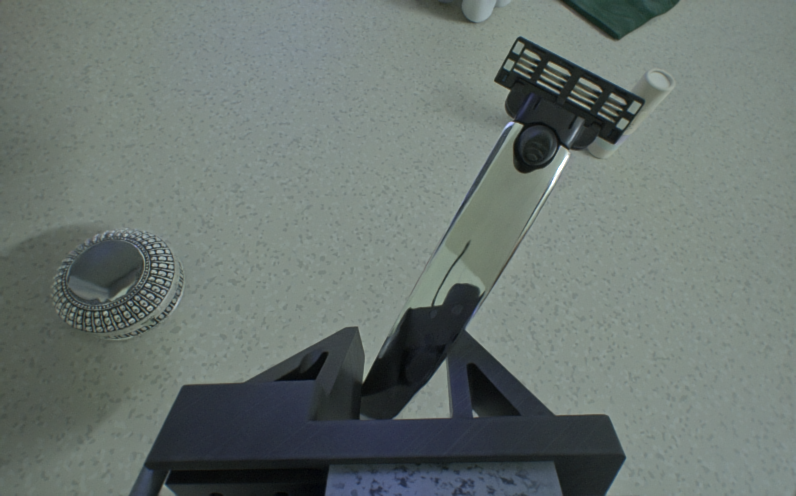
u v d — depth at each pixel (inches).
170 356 8.17
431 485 2.70
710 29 15.66
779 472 8.47
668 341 9.54
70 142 10.17
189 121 10.88
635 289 10.07
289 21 13.15
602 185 11.48
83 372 7.87
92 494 7.02
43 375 7.77
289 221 9.85
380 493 2.69
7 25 11.71
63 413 7.52
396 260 9.70
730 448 8.58
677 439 8.55
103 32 12.01
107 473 7.18
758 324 10.01
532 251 10.24
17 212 9.19
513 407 4.02
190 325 8.49
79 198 9.51
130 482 7.16
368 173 10.77
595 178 11.57
